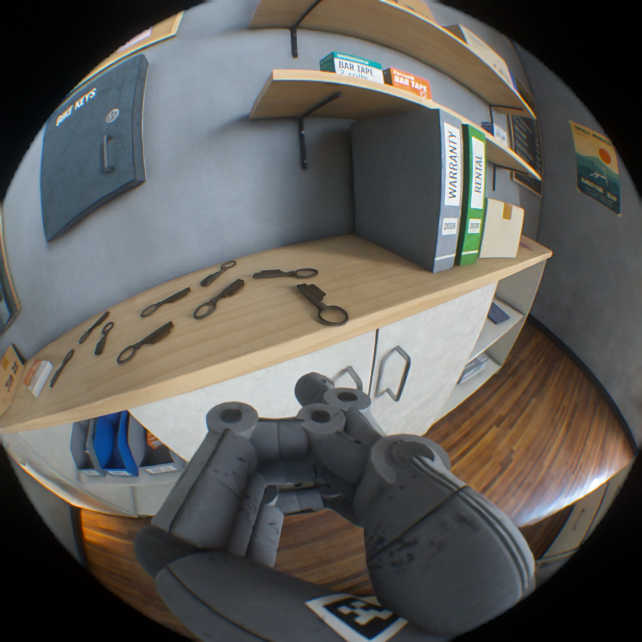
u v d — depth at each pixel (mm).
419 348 414
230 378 257
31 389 128
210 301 343
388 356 380
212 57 164
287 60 242
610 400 490
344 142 446
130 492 565
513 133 535
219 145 346
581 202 577
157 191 341
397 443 53
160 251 421
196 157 340
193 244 453
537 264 738
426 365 473
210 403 275
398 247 449
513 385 1089
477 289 406
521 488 553
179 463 449
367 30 155
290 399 336
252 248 524
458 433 943
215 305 335
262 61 226
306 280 386
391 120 292
